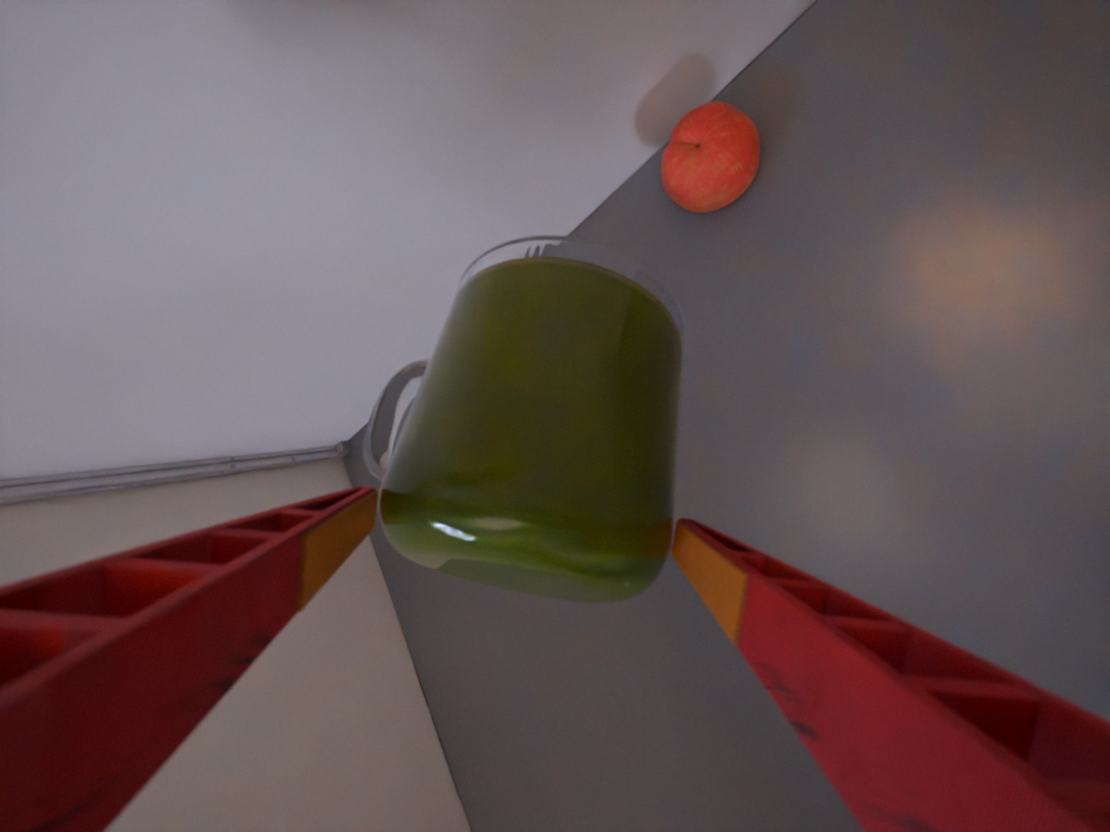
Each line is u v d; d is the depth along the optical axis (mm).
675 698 468
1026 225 313
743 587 88
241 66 244
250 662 69
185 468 595
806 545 395
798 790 408
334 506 98
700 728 455
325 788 550
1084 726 51
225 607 61
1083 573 305
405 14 255
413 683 689
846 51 366
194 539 72
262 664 564
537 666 568
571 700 541
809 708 68
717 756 447
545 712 563
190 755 481
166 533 558
